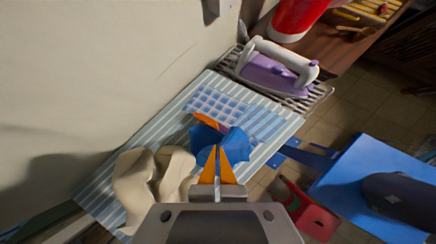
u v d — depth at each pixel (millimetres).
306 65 229
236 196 78
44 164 215
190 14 202
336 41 349
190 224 50
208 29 261
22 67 115
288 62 240
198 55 306
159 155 314
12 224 274
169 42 214
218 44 335
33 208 286
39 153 193
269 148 315
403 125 1039
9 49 103
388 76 1114
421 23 686
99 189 330
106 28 138
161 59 229
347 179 313
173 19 188
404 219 242
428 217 213
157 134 343
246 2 286
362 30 328
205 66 376
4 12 89
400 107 1064
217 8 206
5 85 116
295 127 319
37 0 95
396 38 796
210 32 273
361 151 321
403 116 1050
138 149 259
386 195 266
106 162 341
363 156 319
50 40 115
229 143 178
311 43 354
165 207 67
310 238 957
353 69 1147
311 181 1021
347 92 1117
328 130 1076
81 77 156
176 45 230
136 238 53
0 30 93
